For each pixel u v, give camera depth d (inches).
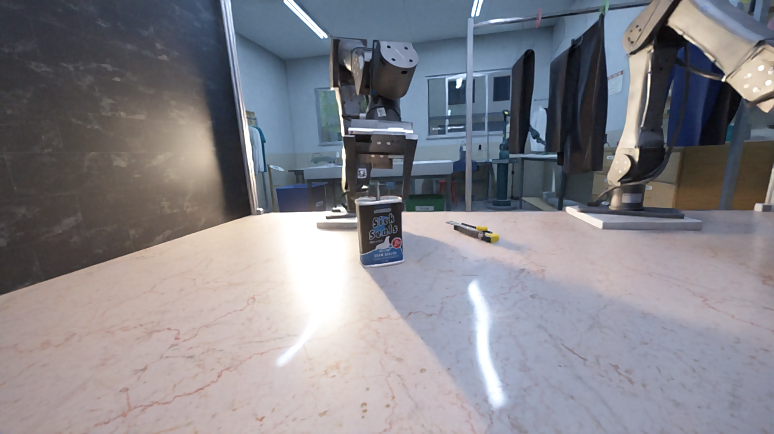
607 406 7.52
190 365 9.89
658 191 73.46
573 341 10.13
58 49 18.95
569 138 60.78
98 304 14.73
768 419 6.90
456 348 10.10
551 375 8.67
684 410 7.28
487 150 208.04
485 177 216.87
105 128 21.66
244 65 182.10
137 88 23.96
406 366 9.36
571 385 8.26
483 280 15.32
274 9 151.15
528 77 57.24
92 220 20.82
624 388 8.05
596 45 51.68
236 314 13.12
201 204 30.32
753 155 63.45
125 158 23.03
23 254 17.31
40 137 18.09
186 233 28.52
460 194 223.26
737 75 16.29
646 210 24.70
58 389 9.04
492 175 215.56
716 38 17.28
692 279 14.19
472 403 7.84
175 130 27.40
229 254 21.90
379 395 8.27
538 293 13.64
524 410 7.55
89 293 16.11
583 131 55.71
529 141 205.61
